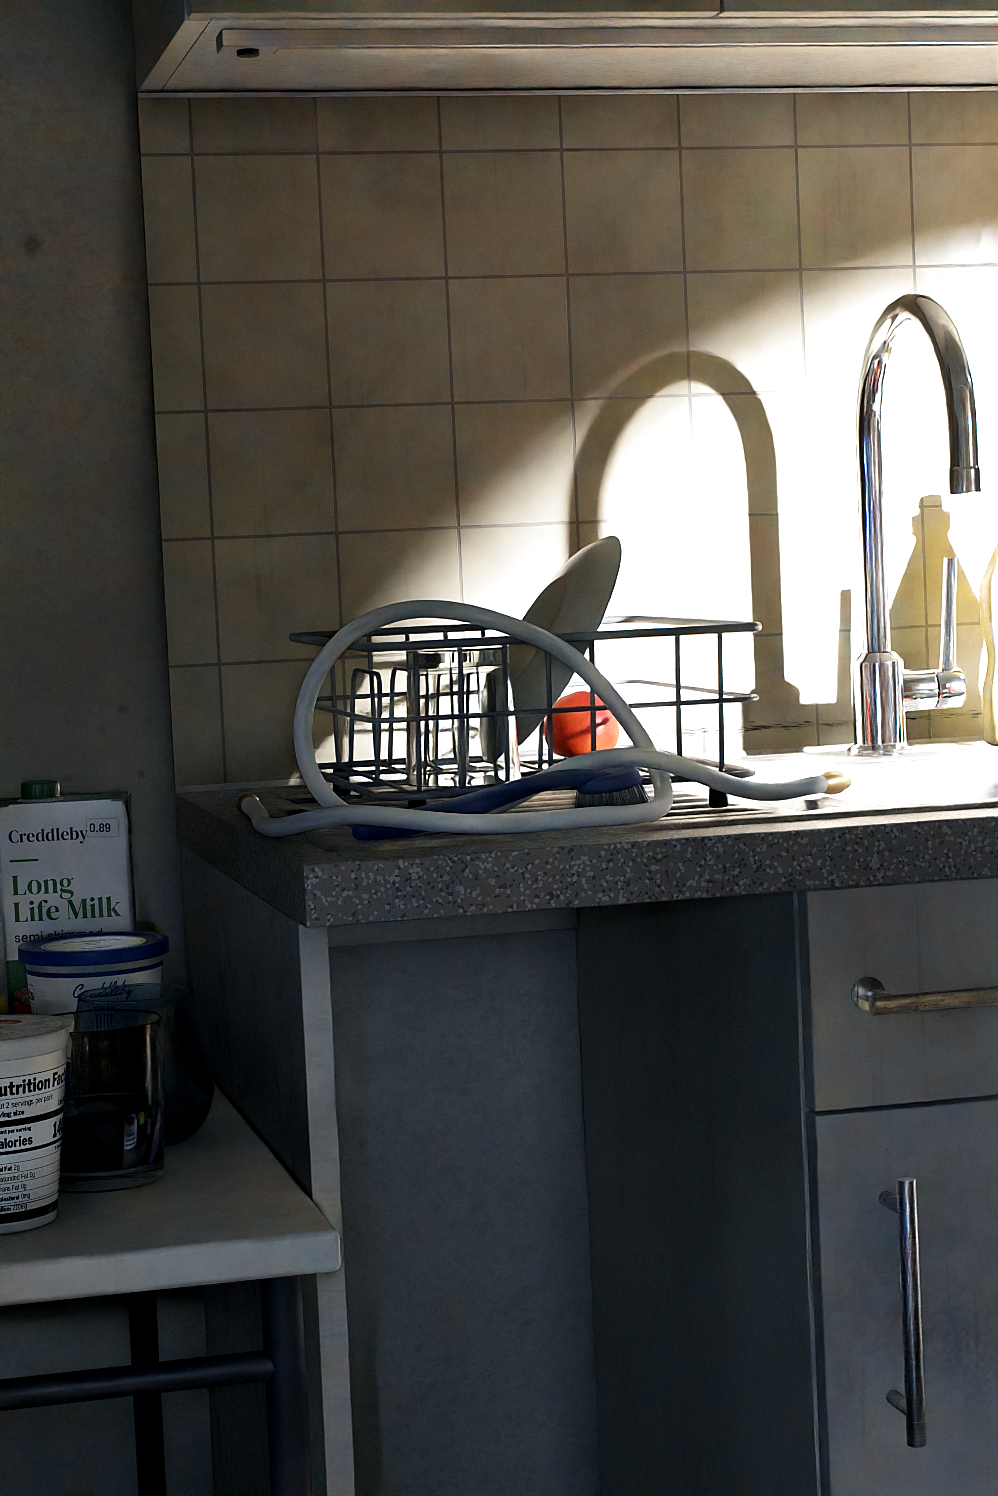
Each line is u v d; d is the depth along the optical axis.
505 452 2.308
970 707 2.414
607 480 2.329
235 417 2.256
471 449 2.302
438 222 2.285
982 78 2.356
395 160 2.274
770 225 2.349
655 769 1.868
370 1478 2.341
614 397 2.327
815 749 2.382
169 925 2.277
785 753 2.374
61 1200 1.584
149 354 2.247
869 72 2.299
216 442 2.254
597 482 2.327
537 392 2.311
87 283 2.233
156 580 2.259
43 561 2.238
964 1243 1.823
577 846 1.716
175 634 2.255
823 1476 1.821
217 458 2.254
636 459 2.334
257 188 2.250
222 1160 1.671
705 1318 2.046
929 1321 1.820
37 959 1.786
